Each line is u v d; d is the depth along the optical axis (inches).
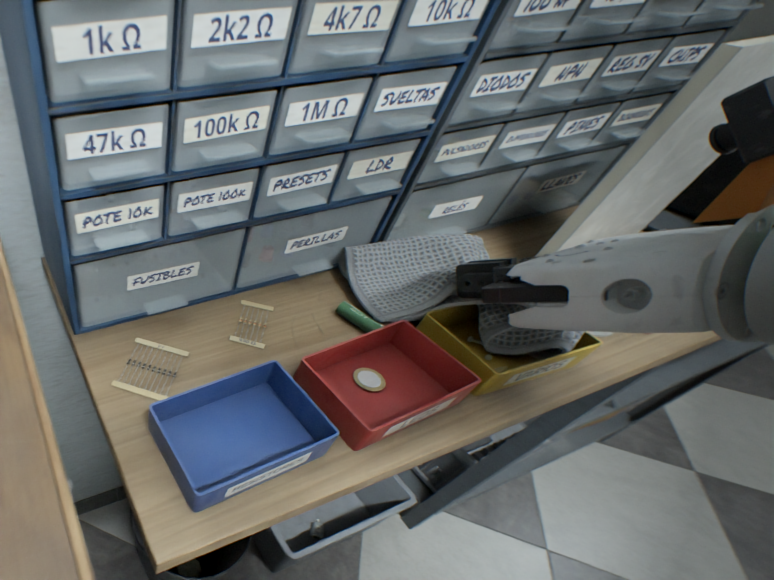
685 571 38.82
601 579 38.40
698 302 8.66
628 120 18.44
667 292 8.92
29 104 11.02
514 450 29.87
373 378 14.07
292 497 11.47
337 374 14.34
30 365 9.57
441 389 13.88
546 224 21.00
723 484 44.56
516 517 42.32
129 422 13.15
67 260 13.21
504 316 14.44
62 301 16.78
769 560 39.42
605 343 15.37
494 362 14.67
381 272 17.26
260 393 13.80
